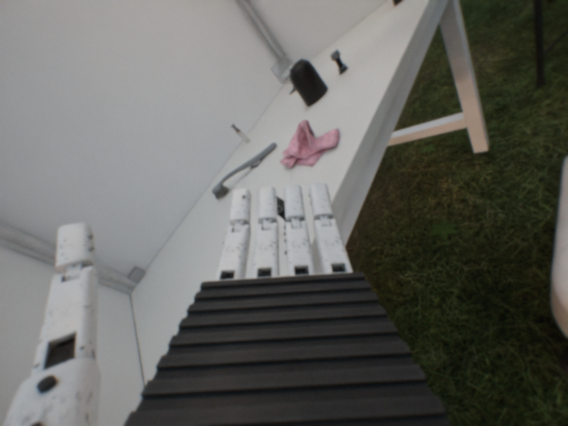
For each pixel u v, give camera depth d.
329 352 0.062
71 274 0.105
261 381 0.055
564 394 0.521
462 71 0.791
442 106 1.369
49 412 0.058
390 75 0.416
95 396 0.068
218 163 0.938
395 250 0.999
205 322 0.075
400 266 0.955
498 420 0.554
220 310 0.081
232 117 0.974
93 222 0.690
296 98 0.801
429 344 0.734
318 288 0.088
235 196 0.161
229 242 0.135
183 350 0.067
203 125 0.897
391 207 1.172
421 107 1.487
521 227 0.759
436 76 1.596
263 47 1.069
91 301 0.095
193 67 0.869
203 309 0.081
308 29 0.966
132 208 0.753
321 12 0.891
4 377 0.240
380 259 1.037
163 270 0.635
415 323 0.785
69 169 0.655
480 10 1.677
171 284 0.527
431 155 1.170
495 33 1.447
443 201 1.001
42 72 0.618
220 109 0.940
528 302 0.646
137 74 0.756
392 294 0.909
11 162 0.586
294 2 0.906
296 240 0.133
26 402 0.060
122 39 0.729
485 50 1.395
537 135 0.900
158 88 0.795
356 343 0.065
